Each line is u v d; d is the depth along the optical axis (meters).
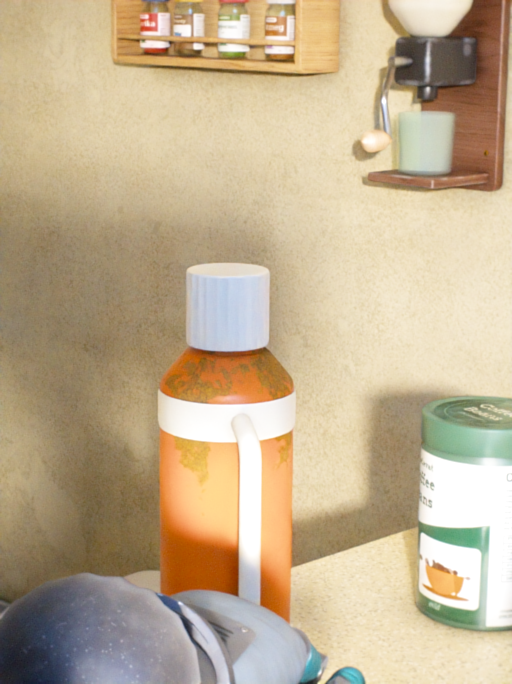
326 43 2.109
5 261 2.818
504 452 1.122
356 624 1.167
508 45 1.911
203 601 0.586
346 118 2.137
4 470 2.921
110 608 0.424
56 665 0.413
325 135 2.171
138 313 2.546
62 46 2.598
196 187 2.393
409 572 1.274
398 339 2.123
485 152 1.942
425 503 1.167
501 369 1.996
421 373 2.100
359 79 2.109
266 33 2.148
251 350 1.009
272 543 1.023
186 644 0.434
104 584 0.433
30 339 2.793
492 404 1.192
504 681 1.072
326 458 2.262
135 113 2.479
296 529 2.333
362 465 2.209
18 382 2.842
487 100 1.931
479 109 1.942
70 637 0.416
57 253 2.693
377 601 1.212
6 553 2.957
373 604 1.206
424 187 1.885
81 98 2.579
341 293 2.192
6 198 2.787
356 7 2.094
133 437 2.605
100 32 2.516
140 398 2.575
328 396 2.241
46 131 2.666
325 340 2.229
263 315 1.009
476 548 1.140
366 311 2.160
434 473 1.151
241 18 2.205
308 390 2.270
